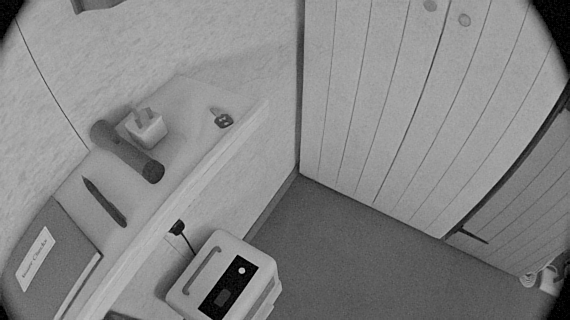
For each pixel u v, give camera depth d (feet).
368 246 4.050
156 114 1.184
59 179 1.088
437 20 1.705
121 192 1.070
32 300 0.685
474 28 1.534
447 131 2.449
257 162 3.240
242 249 2.498
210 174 1.154
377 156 3.336
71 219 0.980
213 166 1.149
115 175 1.125
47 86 0.861
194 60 1.646
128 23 1.077
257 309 2.643
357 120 3.095
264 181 3.696
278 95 2.955
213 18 1.586
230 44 1.876
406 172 3.233
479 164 2.439
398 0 1.777
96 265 0.863
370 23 2.104
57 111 0.945
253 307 2.418
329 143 3.671
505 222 2.671
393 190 3.621
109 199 1.050
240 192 3.179
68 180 1.119
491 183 2.478
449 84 2.074
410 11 1.793
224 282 2.308
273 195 4.280
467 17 1.443
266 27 2.151
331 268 3.882
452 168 2.730
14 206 0.843
